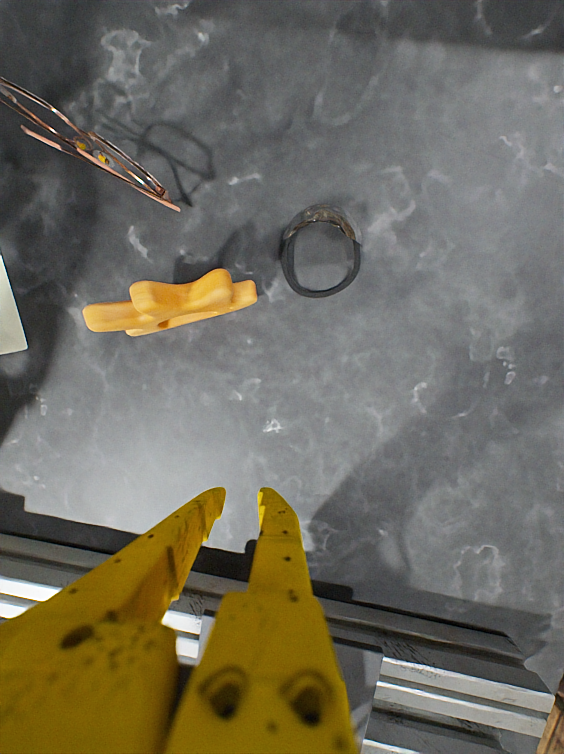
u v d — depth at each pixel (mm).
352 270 198
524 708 206
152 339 224
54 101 205
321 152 196
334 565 240
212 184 204
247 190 203
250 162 200
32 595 219
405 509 228
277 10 186
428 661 206
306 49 188
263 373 221
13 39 201
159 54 195
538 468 215
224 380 224
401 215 198
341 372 216
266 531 75
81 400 237
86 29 197
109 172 171
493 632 237
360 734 206
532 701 198
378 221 199
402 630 226
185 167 204
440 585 235
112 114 203
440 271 201
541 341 202
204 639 205
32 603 224
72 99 204
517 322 202
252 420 227
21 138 210
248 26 189
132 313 170
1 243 223
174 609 214
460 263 199
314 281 208
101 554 253
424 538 230
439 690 208
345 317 210
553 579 227
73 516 253
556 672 238
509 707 205
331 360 216
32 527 258
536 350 203
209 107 197
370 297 207
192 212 208
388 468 224
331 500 232
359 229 187
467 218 195
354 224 181
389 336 210
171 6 191
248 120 197
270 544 70
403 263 202
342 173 197
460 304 203
